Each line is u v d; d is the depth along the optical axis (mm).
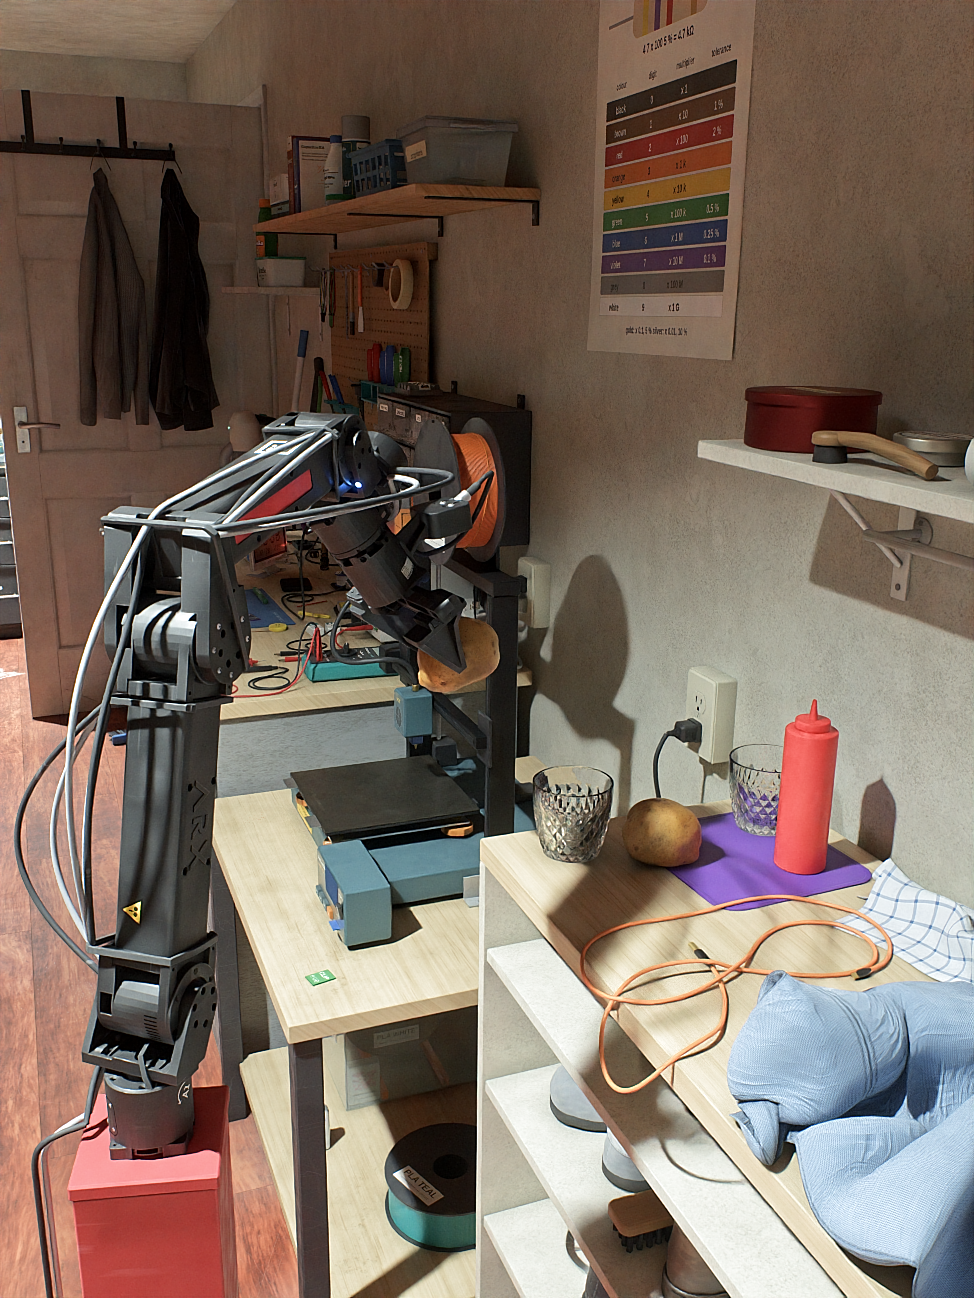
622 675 1911
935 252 1186
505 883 1306
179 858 838
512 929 1404
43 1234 892
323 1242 1520
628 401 1806
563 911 1210
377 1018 1449
